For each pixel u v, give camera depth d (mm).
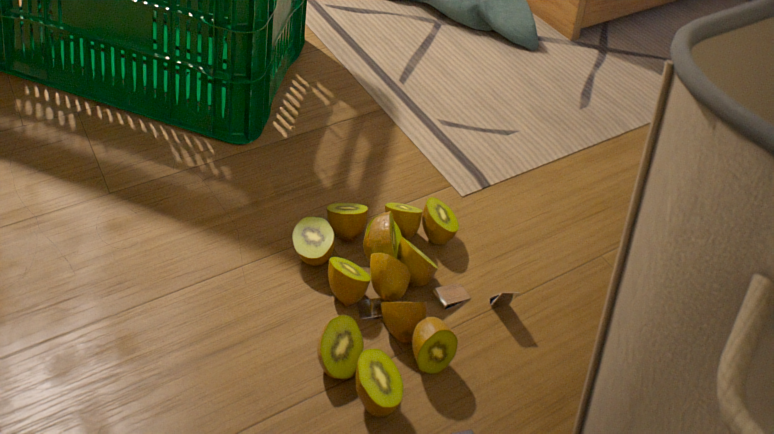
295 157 1234
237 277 1026
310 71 1438
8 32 1345
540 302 1027
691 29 407
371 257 993
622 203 1199
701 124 368
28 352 912
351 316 987
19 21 1330
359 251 1079
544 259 1091
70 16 1290
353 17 1601
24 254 1033
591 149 1304
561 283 1057
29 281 997
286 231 1101
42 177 1156
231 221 1109
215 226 1099
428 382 916
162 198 1137
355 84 1413
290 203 1148
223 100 1315
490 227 1136
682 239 384
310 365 924
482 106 1374
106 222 1091
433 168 1236
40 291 985
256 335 953
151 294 993
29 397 865
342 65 1462
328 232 1039
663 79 395
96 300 980
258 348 938
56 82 1340
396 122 1325
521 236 1125
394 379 871
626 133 1348
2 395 865
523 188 1211
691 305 383
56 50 1323
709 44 422
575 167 1262
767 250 345
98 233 1073
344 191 1177
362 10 1628
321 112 1336
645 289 409
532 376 933
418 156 1257
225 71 1221
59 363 903
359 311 993
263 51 1223
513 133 1315
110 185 1152
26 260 1025
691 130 374
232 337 949
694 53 417
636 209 422
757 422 359
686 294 385
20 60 1357
